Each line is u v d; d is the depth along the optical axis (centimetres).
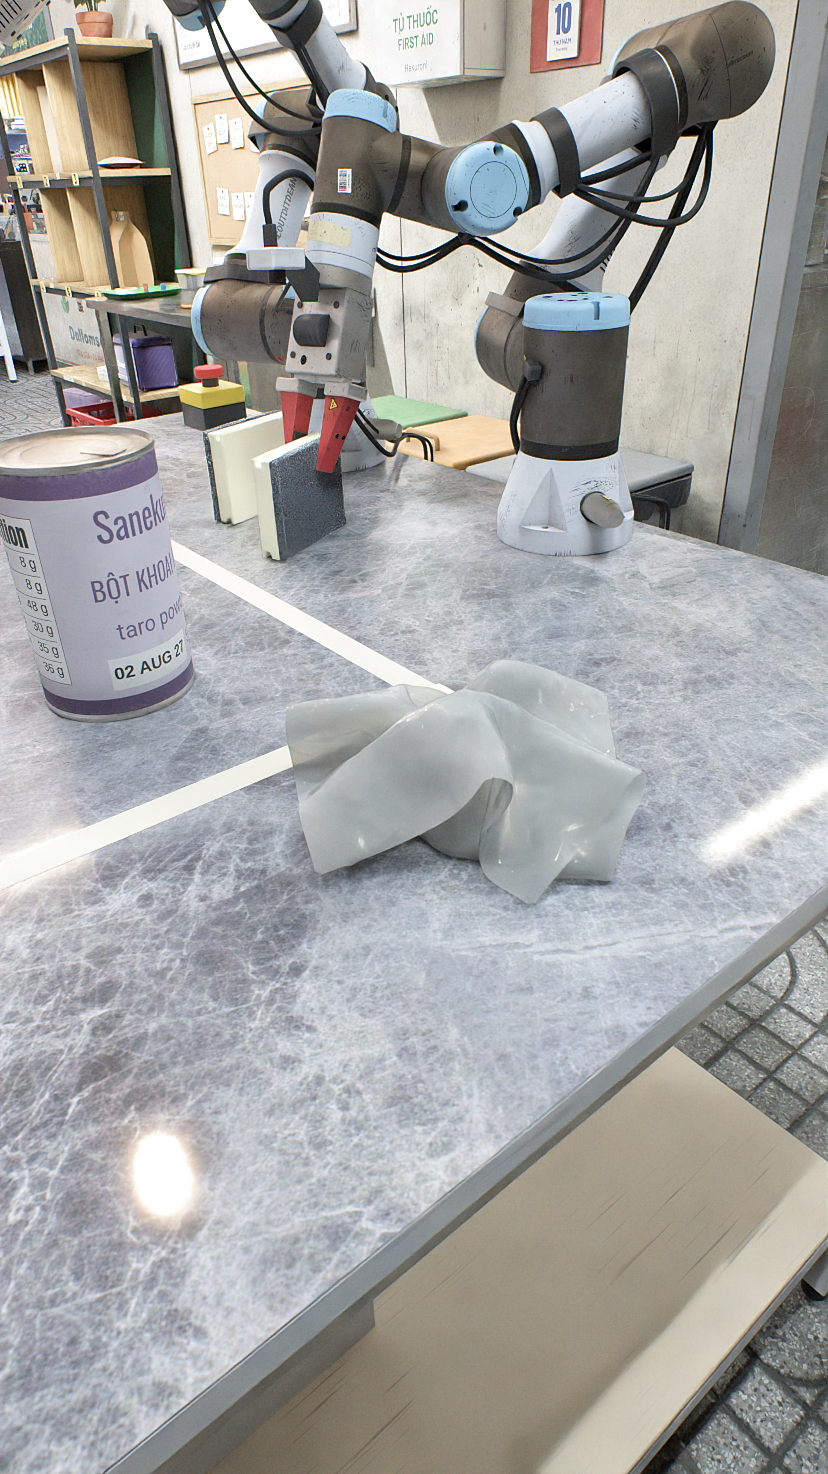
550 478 80.8
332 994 38.8
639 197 74.7
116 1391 26.2
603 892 43.8
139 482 54.0
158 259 353.0
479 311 233.5
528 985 38.9
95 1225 30.5
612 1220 90.0
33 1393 26.3
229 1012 38.1
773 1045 134.8
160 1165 32.3
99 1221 30.6
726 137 169.3
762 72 70.9
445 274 238.4
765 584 75.3
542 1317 82.5
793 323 176.8
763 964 45.6
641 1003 37.9
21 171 773.0
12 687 63.8
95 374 388.9
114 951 41.4
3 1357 27.1
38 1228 30.4
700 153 77.1
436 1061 35.7
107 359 317.1
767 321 175.2
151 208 343.4
